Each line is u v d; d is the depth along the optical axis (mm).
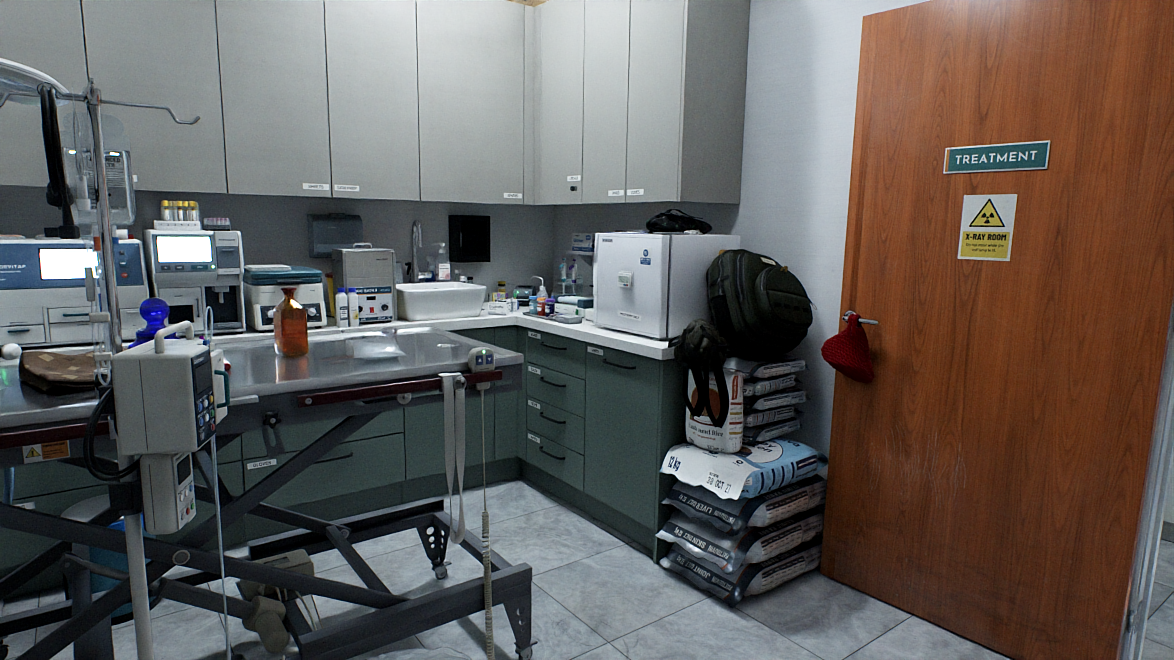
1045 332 2006
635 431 2761
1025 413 2066
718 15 2775
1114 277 1868
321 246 3281
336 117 3009
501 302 3437
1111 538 1927
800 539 2580
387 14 3079
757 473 2369
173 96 2638
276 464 2834
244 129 2800
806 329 2650
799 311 2561
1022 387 2066
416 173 3262
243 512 1595
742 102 2929
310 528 2220
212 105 2720
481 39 3367
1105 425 1914
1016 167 2023
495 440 3463
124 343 2484
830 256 2673
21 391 1472
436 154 3309
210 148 2737
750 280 2580
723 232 3104
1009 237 2056
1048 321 1998
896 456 2389
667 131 2815
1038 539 2069
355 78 3034
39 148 2422
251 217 3181
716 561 2425
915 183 2255
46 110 1028
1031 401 2051
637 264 2776
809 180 2721
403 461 3175
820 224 2697
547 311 3322
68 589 2262
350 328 2922
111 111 2530
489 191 3508
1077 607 2006
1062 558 2025
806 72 2691
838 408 2545
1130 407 1867
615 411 2857
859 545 2529
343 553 2102
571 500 3292
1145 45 1774
